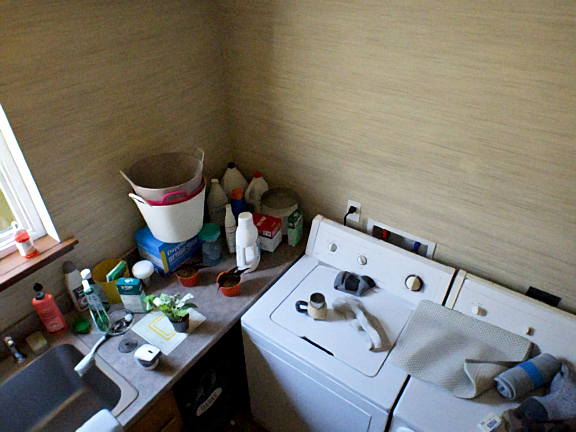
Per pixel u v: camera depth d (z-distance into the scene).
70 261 1.617
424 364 1.484
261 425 2.179
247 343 1.752
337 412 1.574
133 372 1.483
